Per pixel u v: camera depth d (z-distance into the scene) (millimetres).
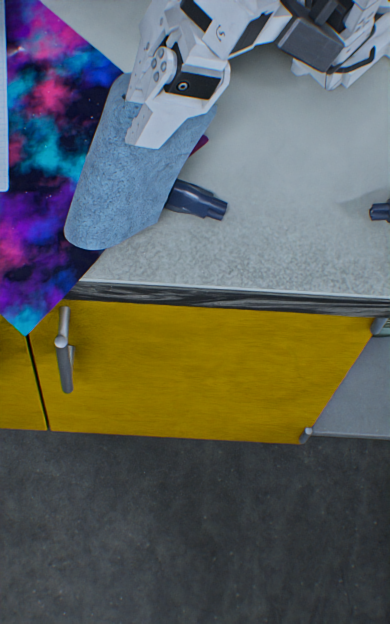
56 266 1002
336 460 1888
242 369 1353
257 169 1038
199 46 761
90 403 1528
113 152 848
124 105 831
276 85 1061
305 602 1824
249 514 1858
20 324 990
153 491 1860
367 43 1027
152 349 1296
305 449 1890
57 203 1017
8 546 1826
